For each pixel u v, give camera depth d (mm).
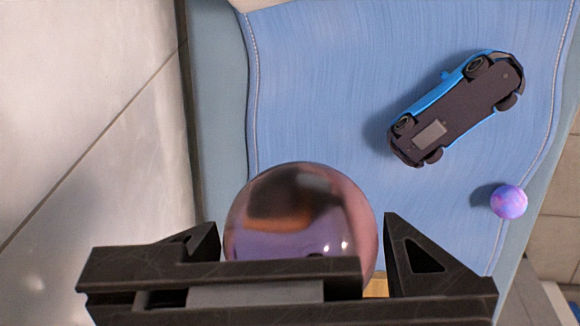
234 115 476
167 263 145
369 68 439
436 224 529
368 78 444
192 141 548
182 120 502
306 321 125
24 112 228
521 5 398
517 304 1357
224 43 438
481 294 156
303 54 435
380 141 478
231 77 455
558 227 1548
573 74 429
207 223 195
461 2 402
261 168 504
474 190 500
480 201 507
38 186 244
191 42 442
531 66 425
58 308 270
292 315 127
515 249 542
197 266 143
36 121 239
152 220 425
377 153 486
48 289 259
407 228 185
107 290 142
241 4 366
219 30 431
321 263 140
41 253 250
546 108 445
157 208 437
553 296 1605
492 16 406
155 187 428
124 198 358
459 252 547
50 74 249
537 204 508
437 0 402
